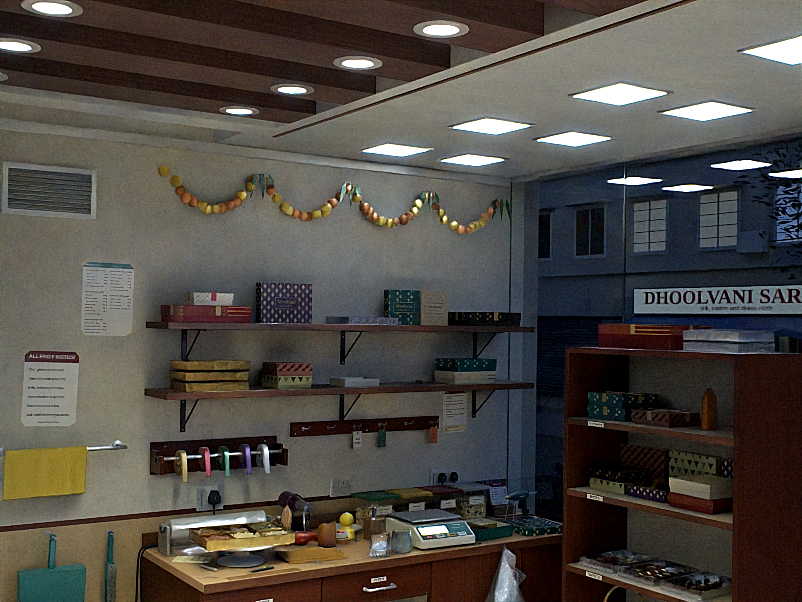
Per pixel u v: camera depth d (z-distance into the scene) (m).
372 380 4.538
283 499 4.364
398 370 4.869
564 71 3.023
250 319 4.175
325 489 4.642
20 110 3.902
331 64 2.750
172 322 3.958
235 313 4.129
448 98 3.412
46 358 3.950
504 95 3.354
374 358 4.794
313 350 4.611
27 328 3.912
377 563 3.991
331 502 4.659
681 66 2.944
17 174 3.881
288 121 3.548
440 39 2.490
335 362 4.675
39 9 2.287
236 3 2.420
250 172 4.441
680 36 2.639
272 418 4.494
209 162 4.334
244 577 3.695
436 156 4.607
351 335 4.724
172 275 4.239
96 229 4.063
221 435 4.358
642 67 2.962
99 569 4.062
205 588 3.589
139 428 4.157
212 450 4.320
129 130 4.140
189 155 4.284
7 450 3.801
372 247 4.791
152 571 4.038
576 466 4.264
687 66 2.943
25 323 3.908
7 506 3.867
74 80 2.982
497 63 2.696
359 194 4.684
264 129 3.704
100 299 4.069
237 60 2.842
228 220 4.382
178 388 4.106
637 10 2.237
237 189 4.406
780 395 3.638
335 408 4.674
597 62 2.914
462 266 5.088
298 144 4.349
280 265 4.520
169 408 4.229
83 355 4.031
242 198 4.363
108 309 4.087
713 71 2.996
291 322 4.404
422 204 4.880
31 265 3.922
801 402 3.706
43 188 3.943
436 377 4.918
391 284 4.850
